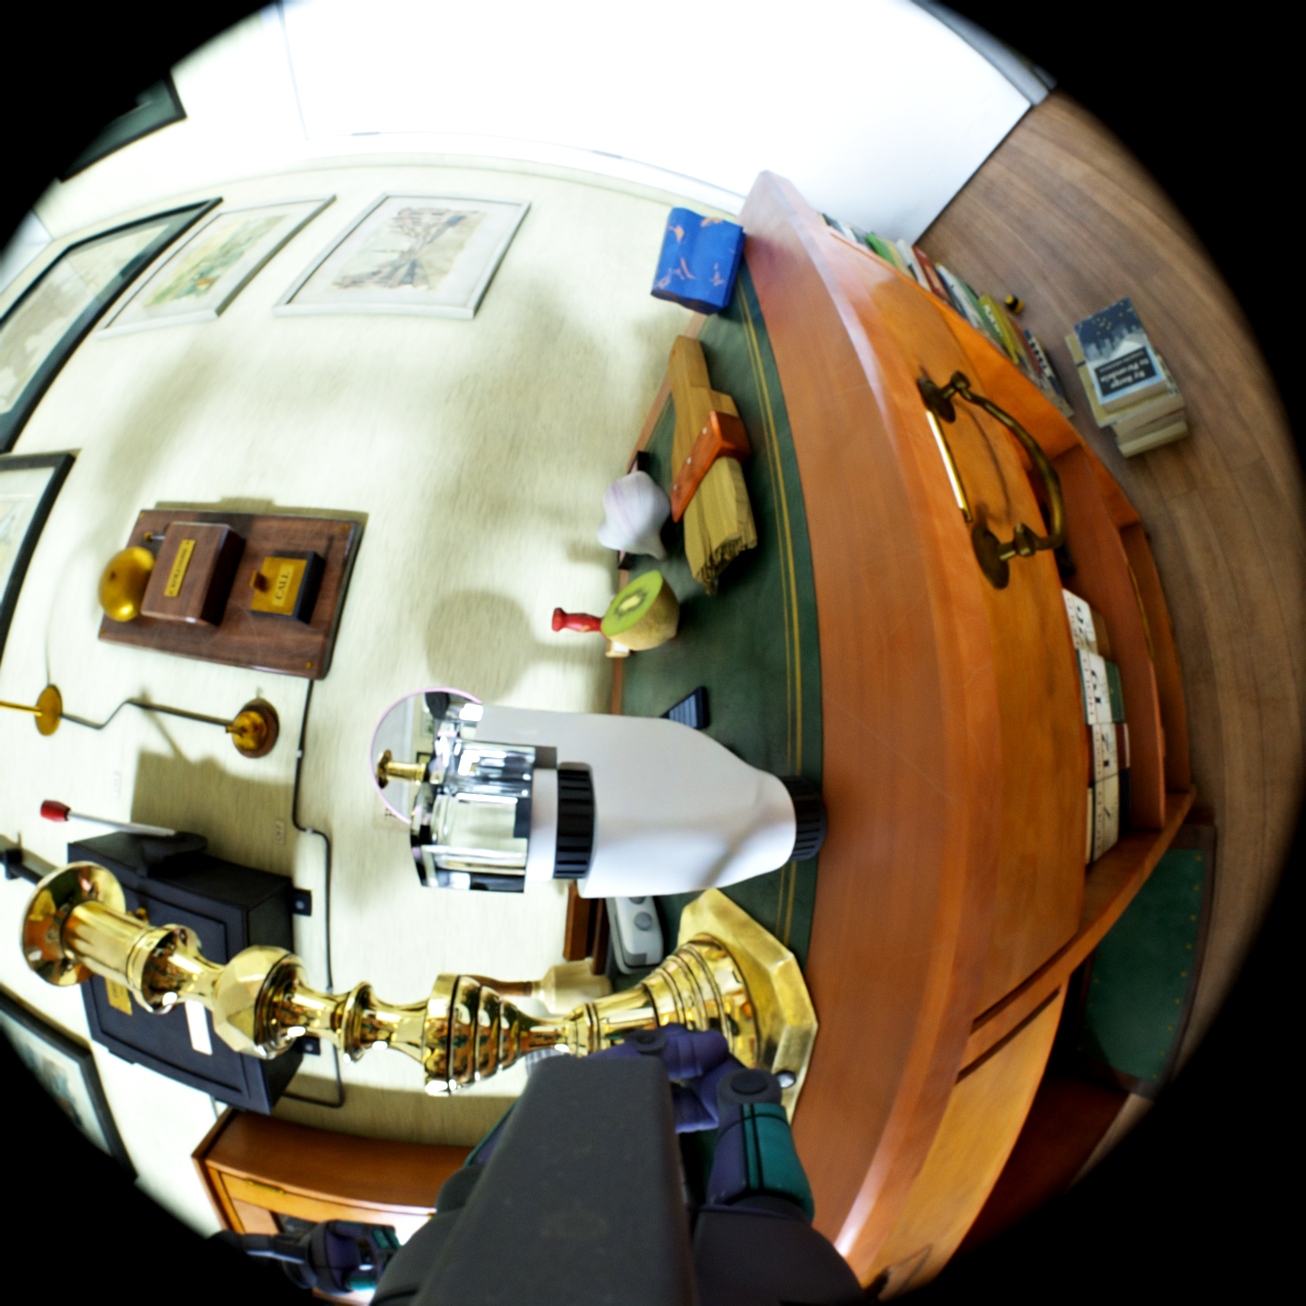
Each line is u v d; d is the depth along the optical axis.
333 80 0.358
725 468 0.169
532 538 0.466
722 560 0.173
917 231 0.702
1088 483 0.251
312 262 0.477
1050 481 0.106
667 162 0.688
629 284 0.641
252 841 0.315
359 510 0.424
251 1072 0.182
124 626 0.299
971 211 0.525
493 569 0.447
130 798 0.278
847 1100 0.059
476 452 0.476
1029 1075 0.069
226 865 0.290
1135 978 0.171
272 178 0.551
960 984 0.054
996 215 0.463
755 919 0.122
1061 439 0.261
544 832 0.083
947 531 0.081
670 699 0.245
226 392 0.409
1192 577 0.267
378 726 0.288
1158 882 0.195
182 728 0.318
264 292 0.461
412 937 0.335
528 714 0.113
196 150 0.373
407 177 0.630
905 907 0.069
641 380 0.571
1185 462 0.255
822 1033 0.077
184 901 0.214
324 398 0.444
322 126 0.473
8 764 0.211
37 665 0.258
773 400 0.152
